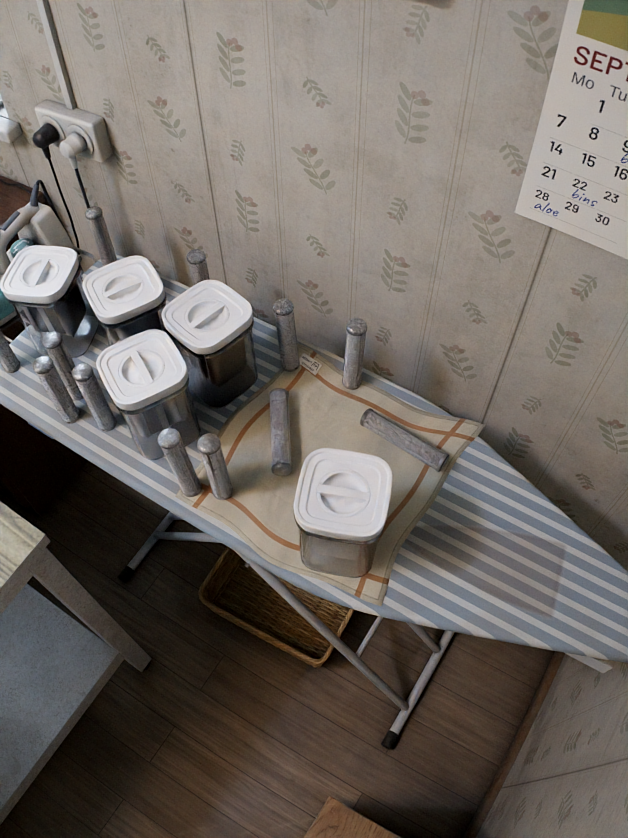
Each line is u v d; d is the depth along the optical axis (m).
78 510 1.888
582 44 0.578
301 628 1.697
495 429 1.138
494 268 0.874
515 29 0.613
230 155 0.981
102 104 1.041
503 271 0.869
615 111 0.612
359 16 0.694
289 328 0.982
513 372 1.006
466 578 0.880
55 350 0.939
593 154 0.662
